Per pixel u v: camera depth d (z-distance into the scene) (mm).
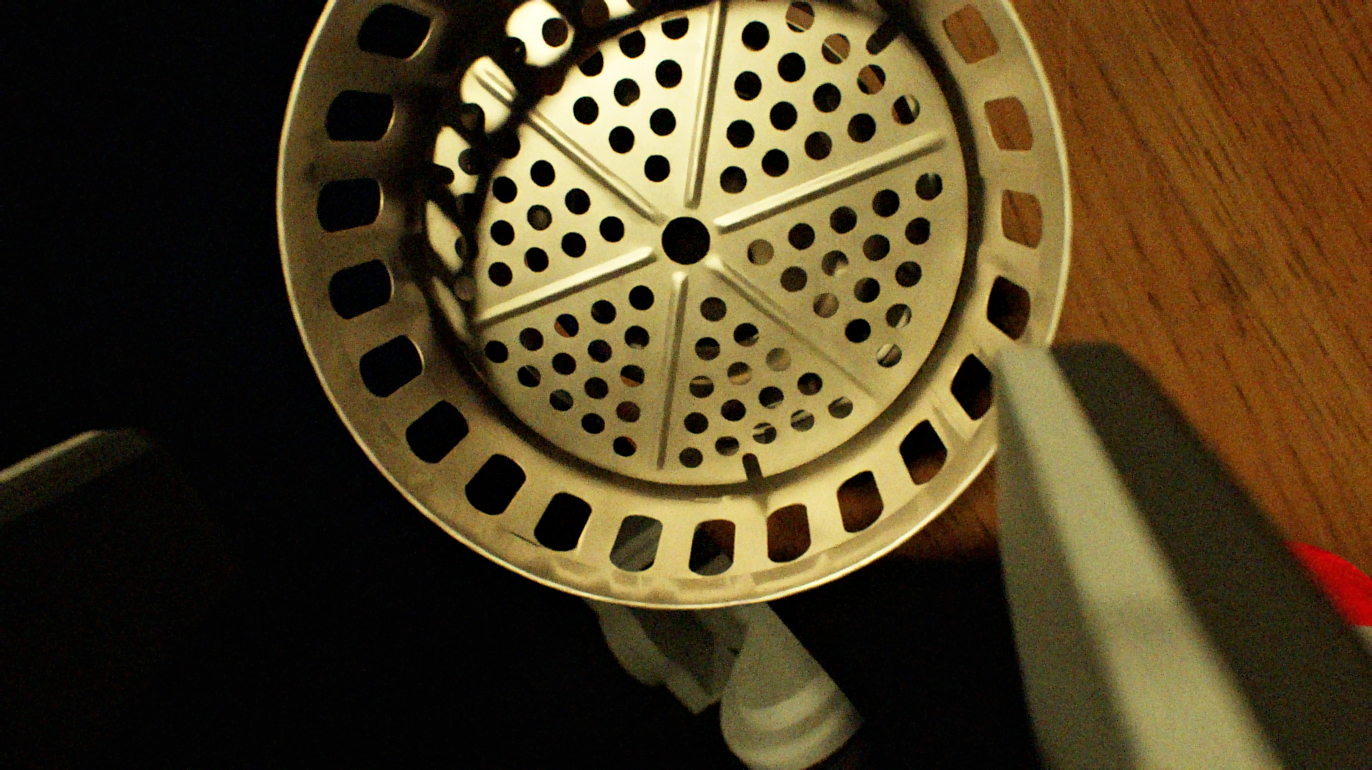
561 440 122
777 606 217
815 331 112
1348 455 189
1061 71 167
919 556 208
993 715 222
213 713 1237
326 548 1117
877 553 89
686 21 125
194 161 949
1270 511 196
